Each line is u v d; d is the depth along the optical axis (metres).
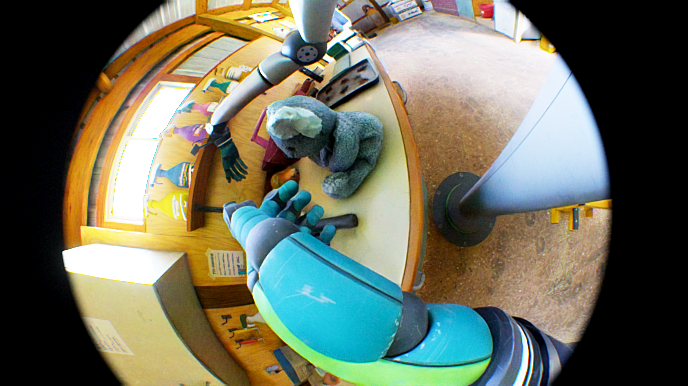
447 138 0.615
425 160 0.788
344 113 0.159
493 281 0.301
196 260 0.289
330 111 0.137
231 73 0.181
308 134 0.123
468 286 0.456
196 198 0.238
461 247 0.568
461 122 0.478
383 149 0.201
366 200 0.226
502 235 0.315
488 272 0.357
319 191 0.328
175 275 0.136
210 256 0.347
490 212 0.181
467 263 0.510
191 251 0.275
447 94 0.471
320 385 0.209
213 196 0.370
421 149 0.802
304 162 0.403
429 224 0.775
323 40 0.063
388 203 0.195
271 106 0.132
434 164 0.736
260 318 0.380
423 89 0.636
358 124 0.159
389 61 0.798
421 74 0.572
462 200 0.449
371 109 0.216
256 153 0.506
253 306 0.462
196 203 0.242
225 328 0.295
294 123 0.097
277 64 0.096
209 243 0.351
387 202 0.197
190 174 0.225
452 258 0.608
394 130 0.182
